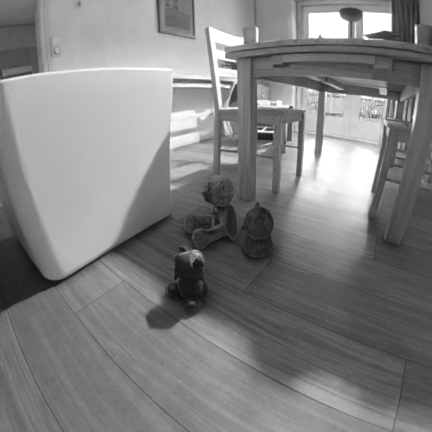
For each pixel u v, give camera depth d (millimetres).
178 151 2399
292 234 928
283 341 514
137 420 354
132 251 860
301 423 341
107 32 1514
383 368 409
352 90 1785
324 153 2226
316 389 399
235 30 2736
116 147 704
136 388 415
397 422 295
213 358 485
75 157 595
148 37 1832
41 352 462
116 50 1648
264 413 368
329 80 1393
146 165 851
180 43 2143
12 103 386
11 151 434
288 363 462
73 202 646
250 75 910
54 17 1131
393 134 821
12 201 506
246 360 477
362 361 437
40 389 375
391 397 346
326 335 515
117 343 514
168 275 741
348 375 414
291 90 3237
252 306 619
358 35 2432
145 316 593
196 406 387
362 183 1450
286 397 393
